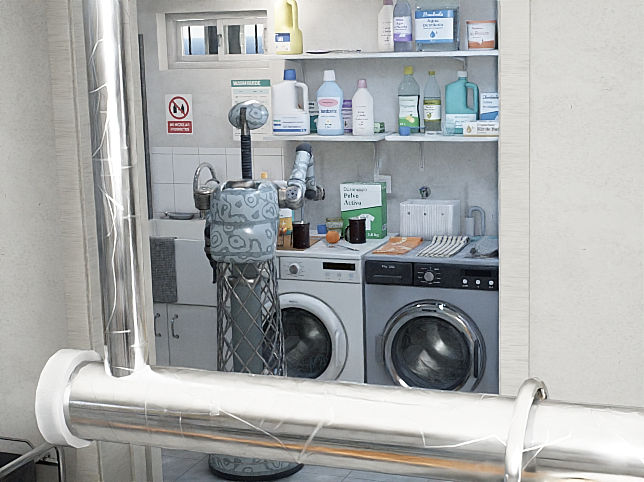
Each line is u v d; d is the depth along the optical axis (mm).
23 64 2637
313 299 5114
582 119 2214
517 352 2330
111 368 359
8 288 2760
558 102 2225
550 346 2314
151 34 5882
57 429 361
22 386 2796
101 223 352
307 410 333
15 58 2642
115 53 342
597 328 2274
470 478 320
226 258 4622
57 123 2620
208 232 4970
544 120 2240
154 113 5954
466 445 316
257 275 4718
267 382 344
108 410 355
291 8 5401
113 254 352
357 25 5488
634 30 2152
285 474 4814
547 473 309
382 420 325
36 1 2596
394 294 5001
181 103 5888
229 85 5777
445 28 5095
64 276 2686
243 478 4775
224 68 5870
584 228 2249
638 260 2223
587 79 2198
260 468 4767
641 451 300
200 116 5864
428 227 5286
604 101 2194
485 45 5121
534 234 2286
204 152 5890
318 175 5692
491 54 5013
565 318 2294
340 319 5116
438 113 5337
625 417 306
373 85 5512
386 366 5023
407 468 326
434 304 4909
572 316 2288
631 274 2233
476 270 4847
